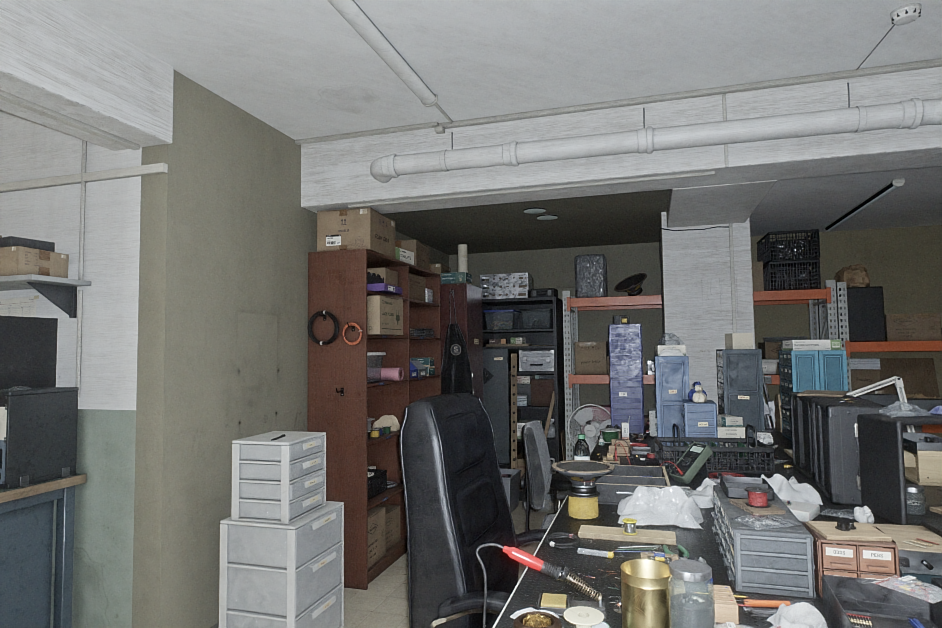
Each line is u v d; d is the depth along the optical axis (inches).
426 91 113.16
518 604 49.90
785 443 130.02
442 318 196.51
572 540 66.32
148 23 91.16
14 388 100.49
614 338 149.39
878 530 51.80
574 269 233.98
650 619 43.22
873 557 49.39
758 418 139.22
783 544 51.12
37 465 98.12
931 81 107.18
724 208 150.82
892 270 202.74
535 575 56.23
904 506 69.38
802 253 190.72
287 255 137.77
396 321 148.28
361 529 136.71
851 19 92.61
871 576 49.37
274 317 132.30
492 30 94.45
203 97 112.95
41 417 99.00
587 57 103.63
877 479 73.47
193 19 90.23
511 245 228.22
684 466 93.66
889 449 71.35
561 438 214.76
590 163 124.12
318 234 144.66
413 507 73.72
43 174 112.41
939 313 179.56
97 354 106.28
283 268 136.10
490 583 79.92
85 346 107.18
